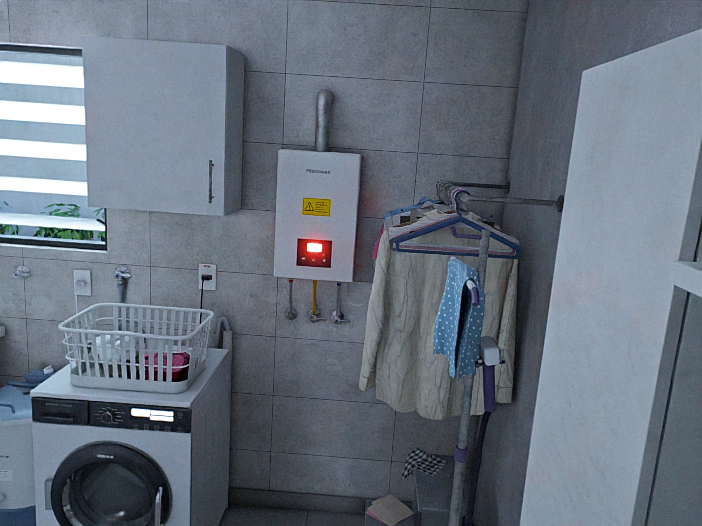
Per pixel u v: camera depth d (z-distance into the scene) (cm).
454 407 216.9
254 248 266.0
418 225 196.5
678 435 73.1
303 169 241.4
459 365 151.2
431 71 247.2
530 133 221.1
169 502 220.2
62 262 271.1
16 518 247.6
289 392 279.7
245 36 247.4
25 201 844.1
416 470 241.8
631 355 79.0
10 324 278.5
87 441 217.5
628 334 80.3
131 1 246.5
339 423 281.9
